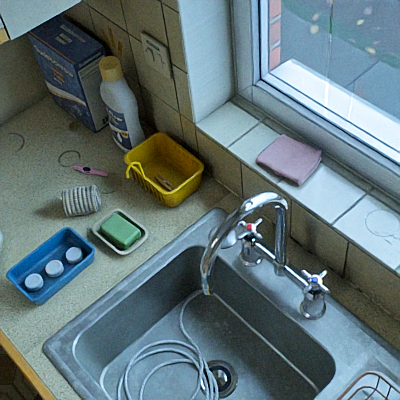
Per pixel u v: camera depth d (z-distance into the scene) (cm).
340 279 139.5
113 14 148.6
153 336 153.7
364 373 118.8
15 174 166.1
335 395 124.2
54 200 159.7
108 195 159.3
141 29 142.3
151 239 150.1
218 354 149.5
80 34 161.1
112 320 142.4
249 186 147.8
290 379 144.6
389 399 122.1
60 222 155.4
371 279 131.0
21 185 163.6
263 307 141.9
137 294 143.9
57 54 157.1
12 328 139.1
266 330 147.6
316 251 141.7
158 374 147.9
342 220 130.4
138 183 159.0
